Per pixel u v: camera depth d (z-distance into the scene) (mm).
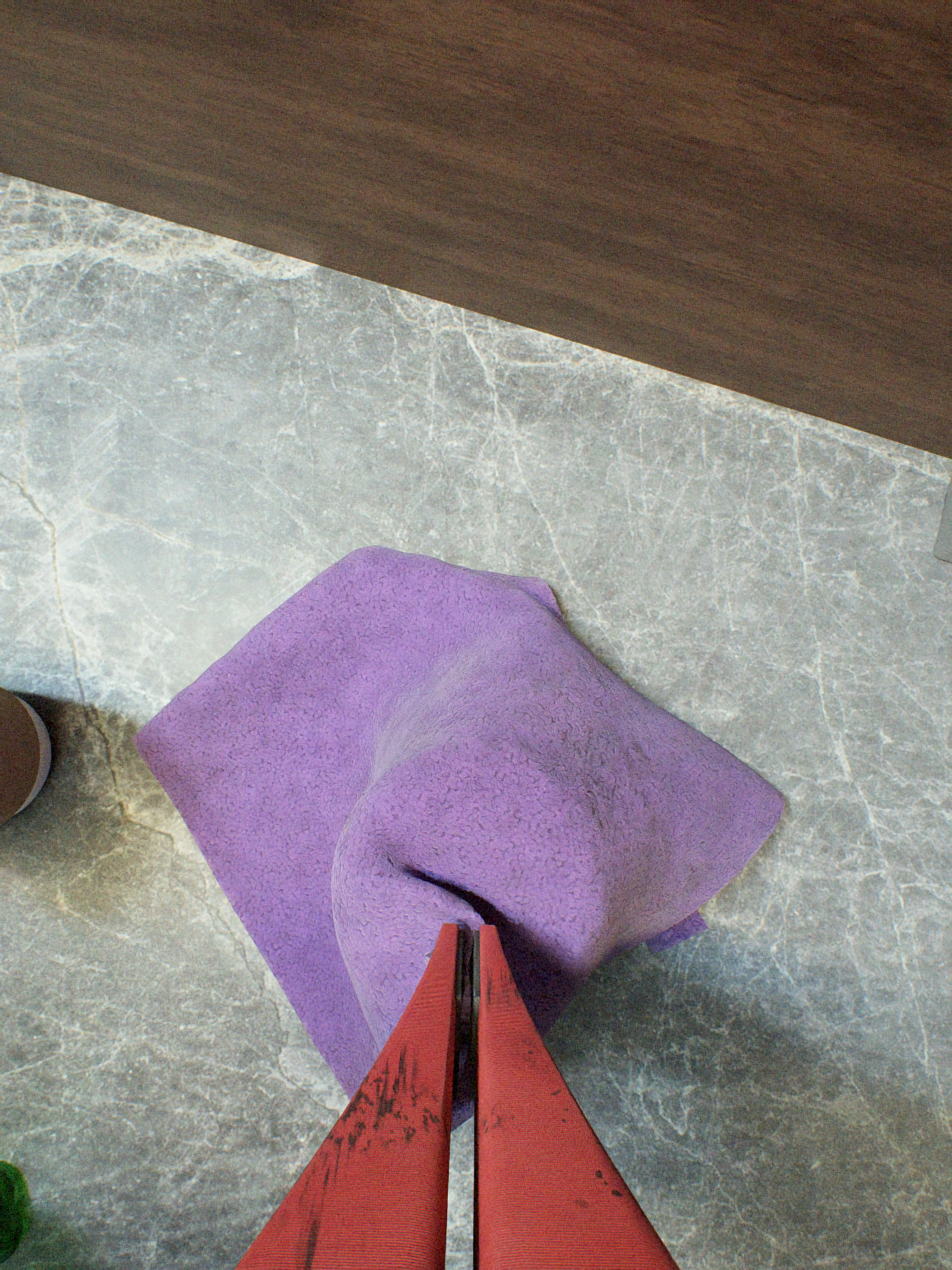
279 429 285
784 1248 265
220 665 259
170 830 270
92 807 270
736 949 274
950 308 214
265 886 268
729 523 288
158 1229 258
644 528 287
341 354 289
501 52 176
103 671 274
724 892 275
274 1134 262
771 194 194
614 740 217
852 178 182
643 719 235
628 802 208
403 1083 123
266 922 267
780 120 172
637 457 289
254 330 288
